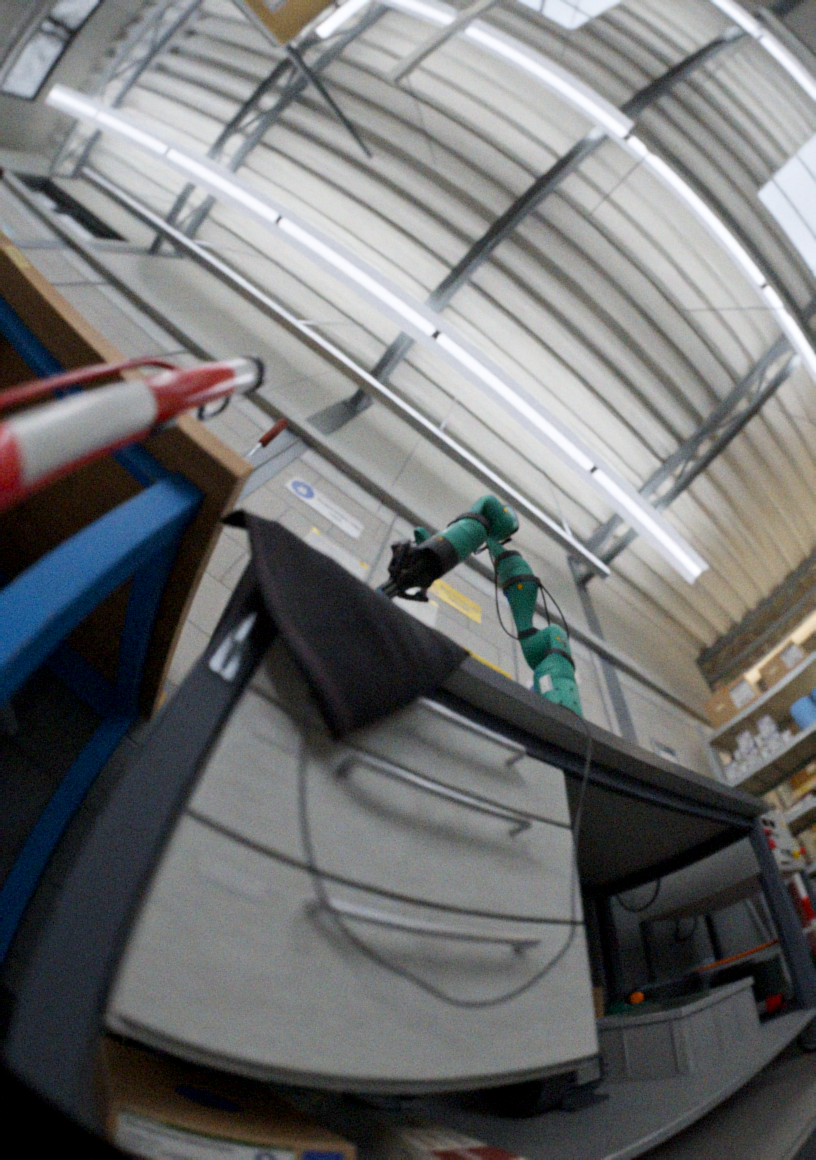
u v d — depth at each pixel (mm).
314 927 195
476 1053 143
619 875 1000
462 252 2930
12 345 291
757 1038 242
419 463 3158
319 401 2688
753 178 2536
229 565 1211
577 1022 200
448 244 2928
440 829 350
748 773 2047
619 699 2466
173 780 219
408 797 361
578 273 2993
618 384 3384
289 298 3029
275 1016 111
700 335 3245
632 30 1866
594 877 990
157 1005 68
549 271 3063
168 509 368
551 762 574
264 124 2213
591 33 1966
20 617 172
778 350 3104
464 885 307
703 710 3514
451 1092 248
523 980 233
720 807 798
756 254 1620
